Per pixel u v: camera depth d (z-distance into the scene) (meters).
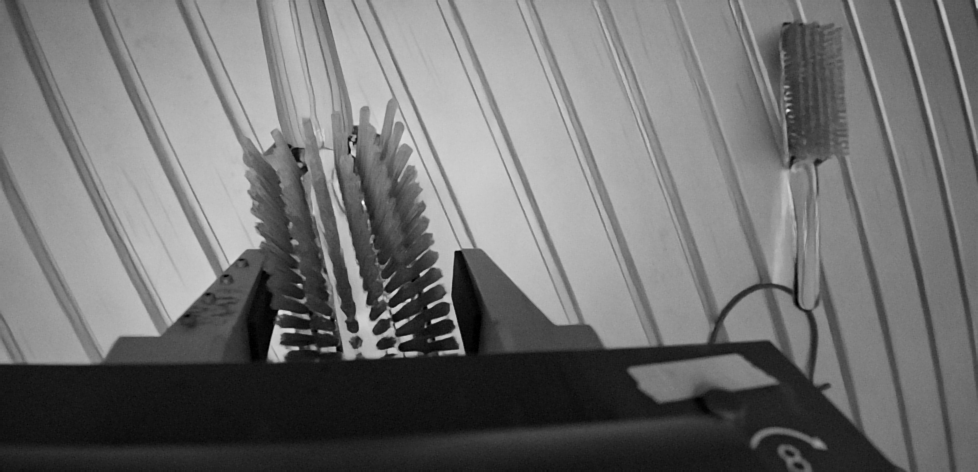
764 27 0.384
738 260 0.400
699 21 0.375
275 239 0.132
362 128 0.140
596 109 0.368
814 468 0.067
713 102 0.383
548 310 0.377
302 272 0.126
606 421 0.073
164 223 0.326
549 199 0.369
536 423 0.072
